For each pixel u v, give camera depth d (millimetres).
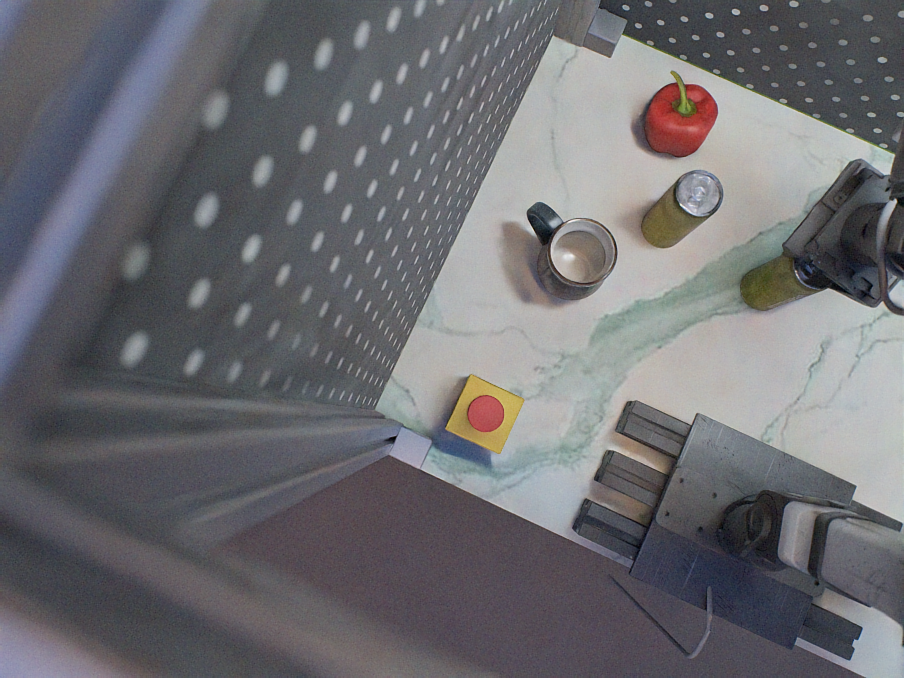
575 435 811
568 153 853
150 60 86
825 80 781
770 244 837
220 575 84
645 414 773
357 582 1547
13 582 60
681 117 788
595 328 826
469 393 764
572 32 861
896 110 774
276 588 89
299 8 201
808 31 722
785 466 759
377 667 79
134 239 172
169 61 88
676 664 1520
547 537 1556
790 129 854
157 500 179
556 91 862
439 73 396
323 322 395
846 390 814
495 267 836
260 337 300
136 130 88
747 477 758
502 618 1535
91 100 85
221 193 206
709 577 745
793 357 820
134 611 65
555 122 858
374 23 263
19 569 62
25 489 82
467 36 422
